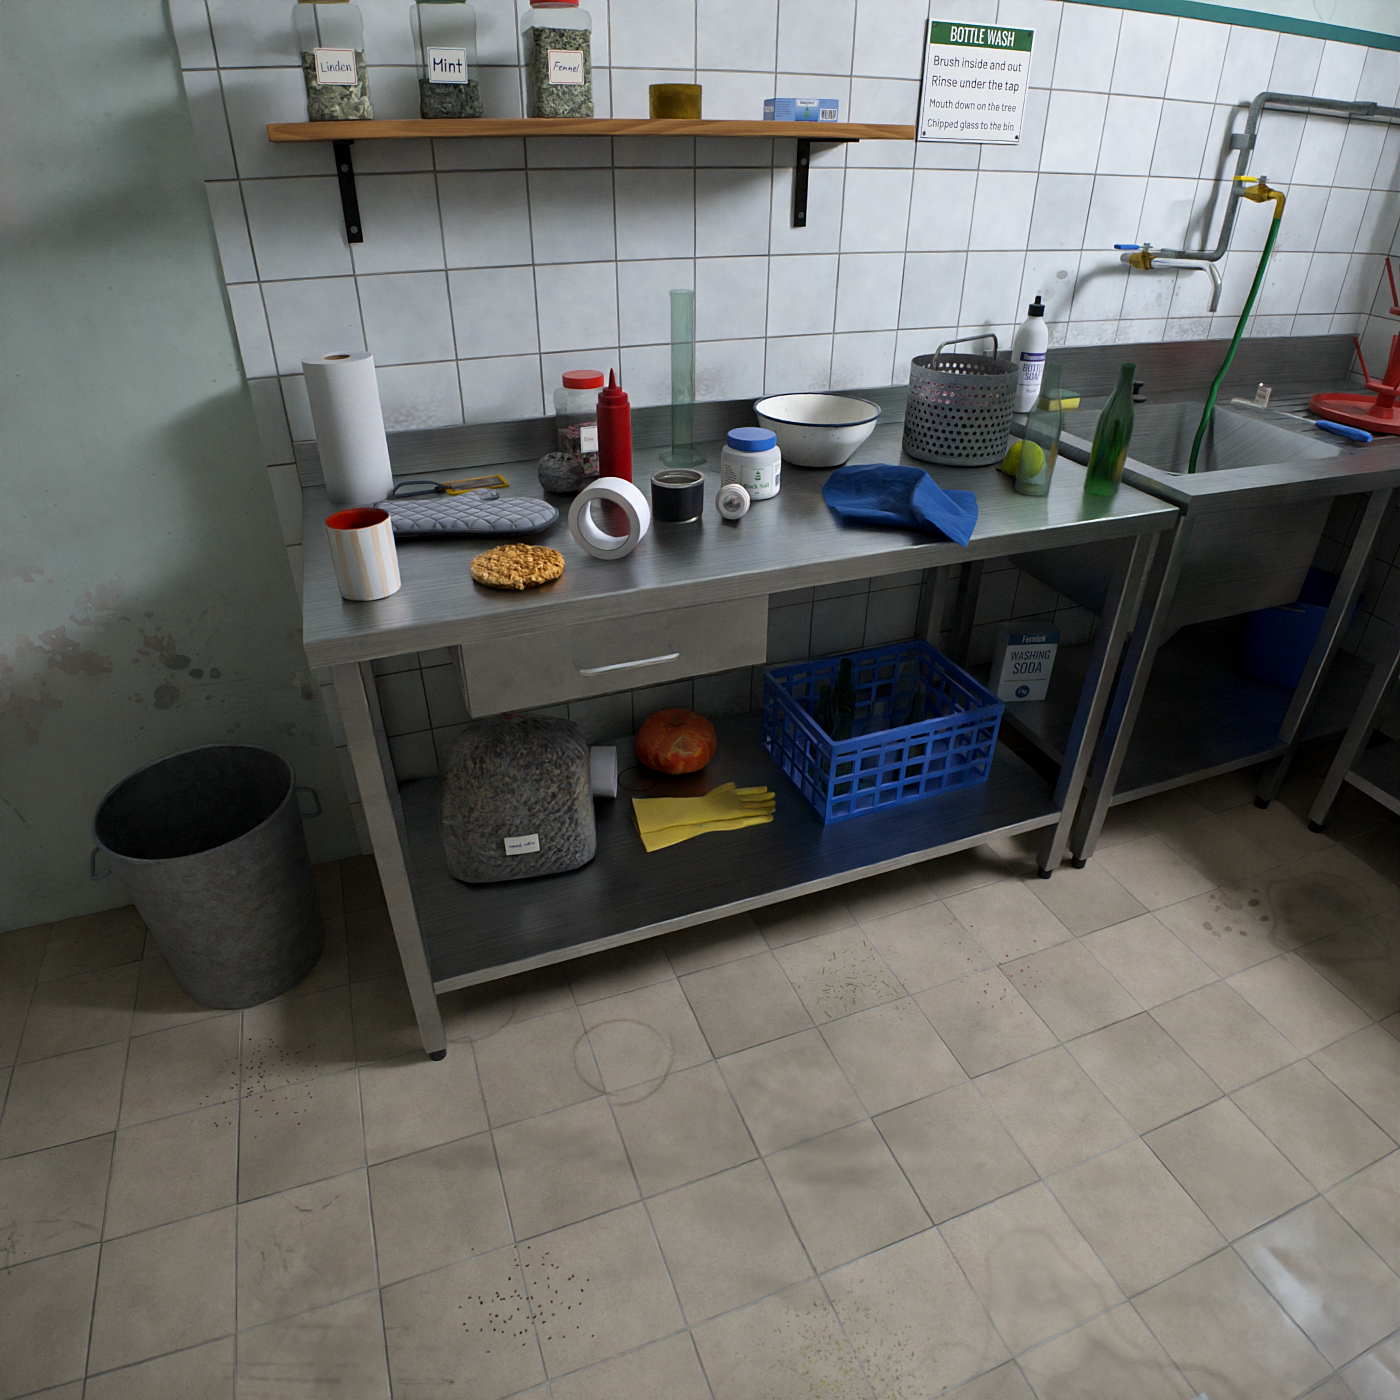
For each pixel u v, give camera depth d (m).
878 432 1.877
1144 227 1.933
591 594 1.206
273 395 1.503
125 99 1.234
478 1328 1.210
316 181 1.370
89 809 1.754
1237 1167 1.401
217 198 1.334
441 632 1.151
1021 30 1.620
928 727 1.787
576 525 1.287
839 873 1.708
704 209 1.600
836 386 1.870
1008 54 1.635
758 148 1.578
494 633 1.178
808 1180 1.399
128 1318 1.200
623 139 1.495
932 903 1.918
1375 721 1.931
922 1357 1.179
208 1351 1.170
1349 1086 1.520
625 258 1.595
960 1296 1.247
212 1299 1.229
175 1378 1.139
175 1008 1.665
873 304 1.806
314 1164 1.411
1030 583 2.349
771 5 1.465
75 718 1.656
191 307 1.399
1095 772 1.886
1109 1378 1.149
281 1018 1.653
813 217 1.675
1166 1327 1.201
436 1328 1.208
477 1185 1.388
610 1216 1.349
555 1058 1.590
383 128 1.194
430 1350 1.184
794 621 2.138
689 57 1.465
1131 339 2.073
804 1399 1.138
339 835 1.994
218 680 1.721
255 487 1.572
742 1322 1.221
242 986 1.633
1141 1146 1.438
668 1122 1.485
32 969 1.734
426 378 1.579
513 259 1.531
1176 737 2.095
